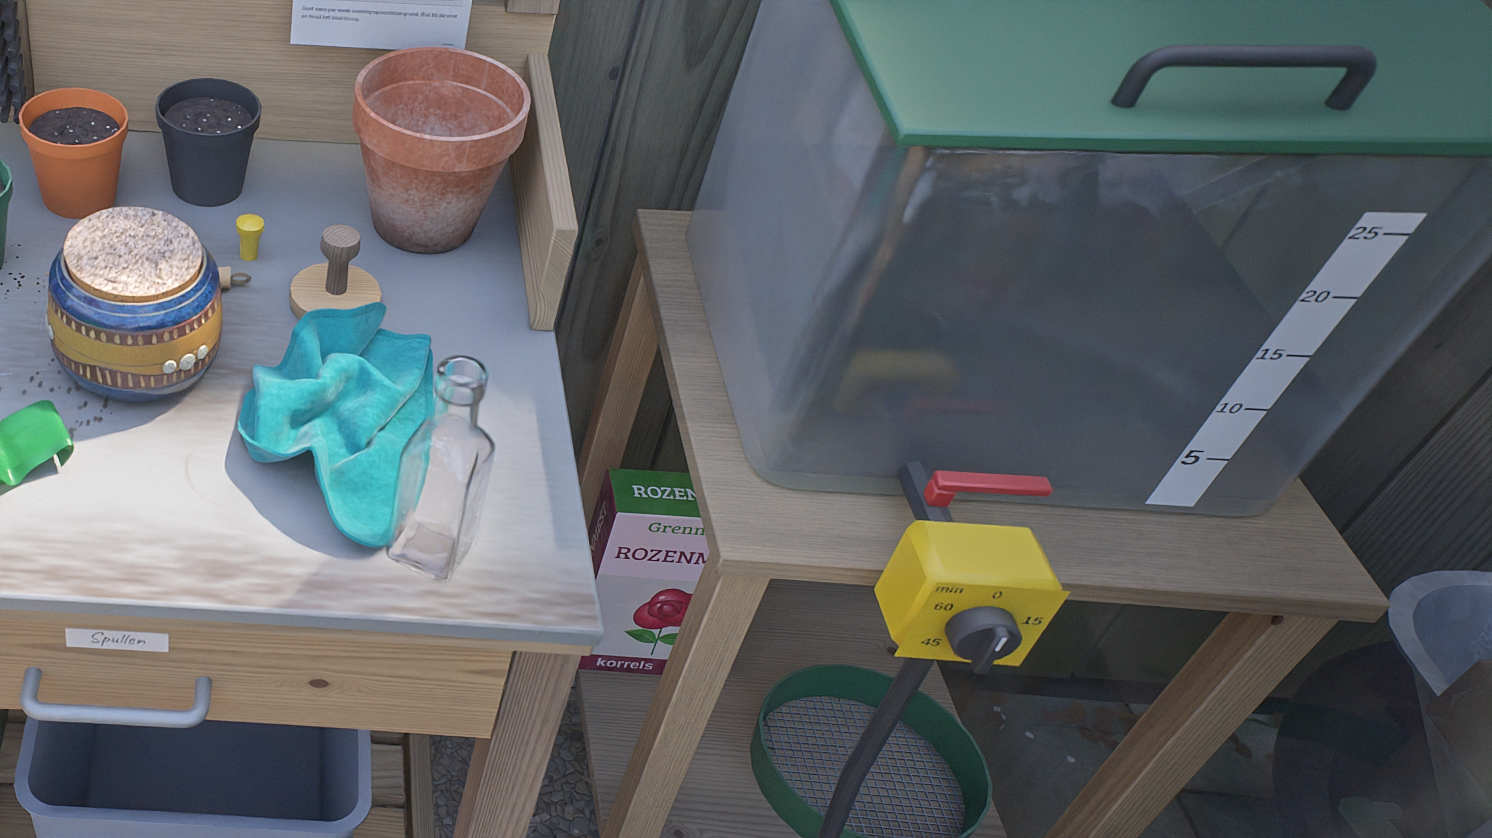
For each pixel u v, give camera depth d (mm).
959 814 1465
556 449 1046
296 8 1206
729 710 1538
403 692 1004
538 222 1140
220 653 982
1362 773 1705
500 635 932
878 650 1606
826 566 1045
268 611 927
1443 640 1344
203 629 945
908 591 981
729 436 1136
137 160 1292
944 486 1019
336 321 1077
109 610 932
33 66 1285
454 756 1848
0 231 1137
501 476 1023
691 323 1236
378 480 1005
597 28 1331
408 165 1122
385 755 1651
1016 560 961
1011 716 1947
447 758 1849
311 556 961
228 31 1252
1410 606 1313
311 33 1221
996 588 947
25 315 1129
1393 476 1687
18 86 1231
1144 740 1211
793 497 1091
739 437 1136
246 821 1246
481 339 1132
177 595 932
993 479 1022
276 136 1323
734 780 1477
